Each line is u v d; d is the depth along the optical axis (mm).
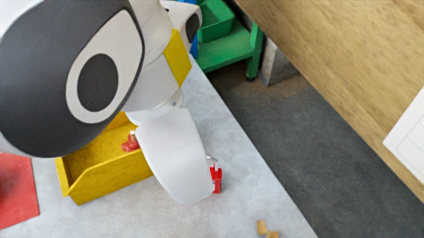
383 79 247
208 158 431
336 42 276
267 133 1532
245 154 538
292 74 1708
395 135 256
